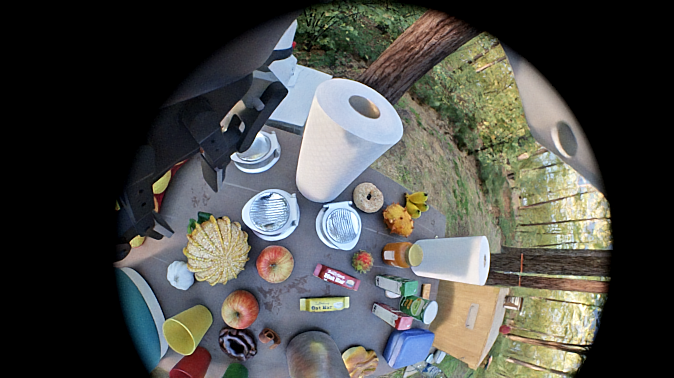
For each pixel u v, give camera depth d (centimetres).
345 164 16.8
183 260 16.1
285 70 18.7
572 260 66.2
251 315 19.3
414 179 179.7
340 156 15.2
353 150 13.9
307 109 29.6
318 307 29.7
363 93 12.1
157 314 9.3
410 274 47.4
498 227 542.3
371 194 38.2
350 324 35.8
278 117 25.8
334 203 31.3
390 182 43.7
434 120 239.7
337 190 26.6
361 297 37.6
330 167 17.7
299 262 30.0
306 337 26.0
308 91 29.0
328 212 30.8
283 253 22.9
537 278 237.9
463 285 59.3
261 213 23.9
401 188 46.2
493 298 44.4
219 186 7.9
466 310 54.0
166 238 13.4
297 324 28.9
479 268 27.0
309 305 28.9
